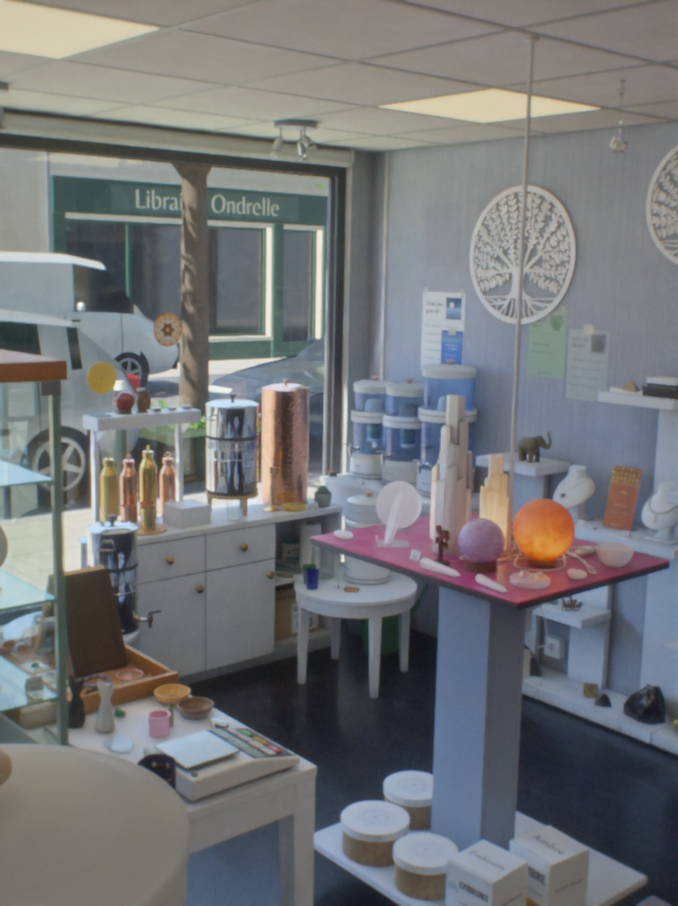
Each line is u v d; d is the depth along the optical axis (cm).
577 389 459.9
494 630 293.3
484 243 491.2
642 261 430.1
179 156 476.6
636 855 340.8
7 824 51.7
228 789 212.5
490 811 303.3
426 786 335.8
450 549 291.9
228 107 401.0
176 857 51.8
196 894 314.8
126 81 349.1
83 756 59.8
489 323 494.3
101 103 397.5
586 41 275.6
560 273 461.2
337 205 537.4
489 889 273.3
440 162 508.2
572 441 464.7
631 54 290.6
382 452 511.4
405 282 533.5
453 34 270.6
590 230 447.6
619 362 442.7
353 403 557.1
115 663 273.0
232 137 488.0
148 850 51.4
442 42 280.3
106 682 262.5
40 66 324.7
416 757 406.5
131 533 405.3
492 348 494.3
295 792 220.6
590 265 449.2
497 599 256.6
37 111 421.7
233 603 477.3
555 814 365.7
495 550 273.8
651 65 304.2
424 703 457.6
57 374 183.7
